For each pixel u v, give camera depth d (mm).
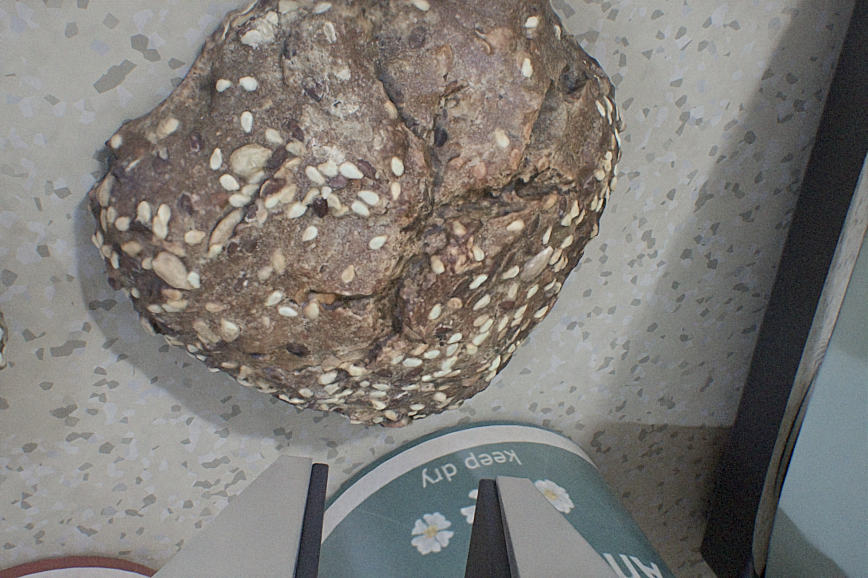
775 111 288
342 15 210
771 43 275
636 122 274
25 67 213
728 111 283
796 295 304
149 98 225
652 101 272
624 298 307
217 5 220
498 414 315
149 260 220
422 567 274
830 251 288
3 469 264
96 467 273
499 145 218
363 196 213
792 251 303
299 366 236
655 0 256
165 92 226
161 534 294
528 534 114
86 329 250
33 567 279
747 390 333
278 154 214
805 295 300
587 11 251
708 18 264
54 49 213
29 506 273
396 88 215
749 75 278
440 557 274
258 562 102
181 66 224
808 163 291
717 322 326
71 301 245
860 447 285
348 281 221
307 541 112
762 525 333
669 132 279
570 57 239
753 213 306
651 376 329
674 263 306
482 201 224
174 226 217
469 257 219
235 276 221
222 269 220
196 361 266
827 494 301
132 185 218
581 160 235
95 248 240
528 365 308
